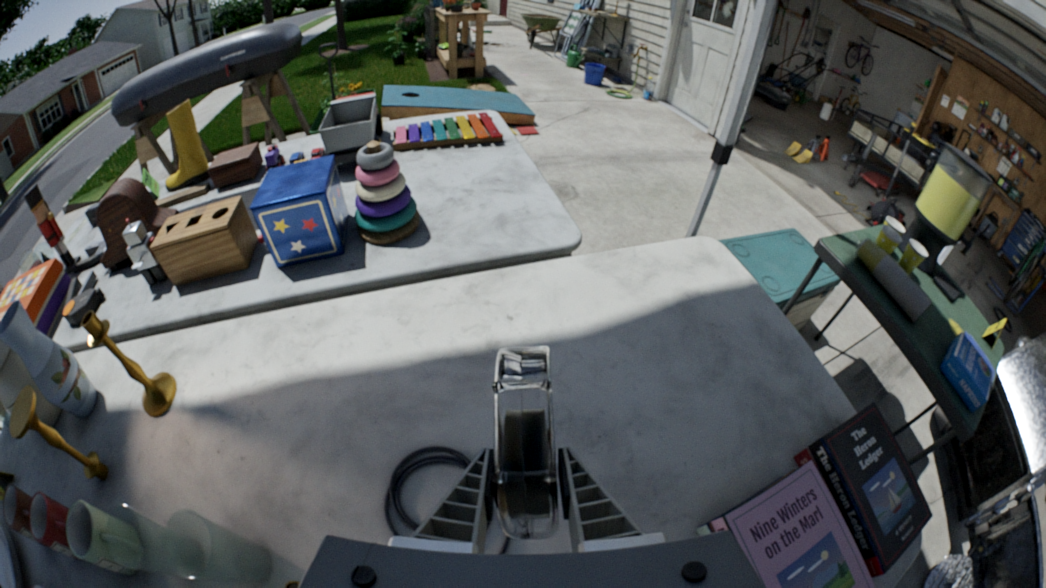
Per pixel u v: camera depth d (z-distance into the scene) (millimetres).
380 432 414
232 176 782
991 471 701
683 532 348
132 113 1426
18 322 159
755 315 597
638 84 4164
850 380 1350
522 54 5215
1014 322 1757
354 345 499
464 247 666
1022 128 1932
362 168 584
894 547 244
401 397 451
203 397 396
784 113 4698
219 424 375
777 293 1186
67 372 256
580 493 126
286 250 576
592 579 67
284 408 414
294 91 3630
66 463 220
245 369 443
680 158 2759
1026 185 2144
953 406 475
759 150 3201
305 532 308
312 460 372
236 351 461
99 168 2582
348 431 408
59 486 184
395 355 495
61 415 268
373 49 5494
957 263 2325
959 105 3029
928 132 3831
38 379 194
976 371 459
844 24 5130
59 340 365
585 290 611
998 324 589
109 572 153
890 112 5857
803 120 4667
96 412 310
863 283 737
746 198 2421
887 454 340
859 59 5914
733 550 70
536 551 333
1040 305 2114
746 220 2204
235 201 561
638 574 68
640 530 102
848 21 5079
